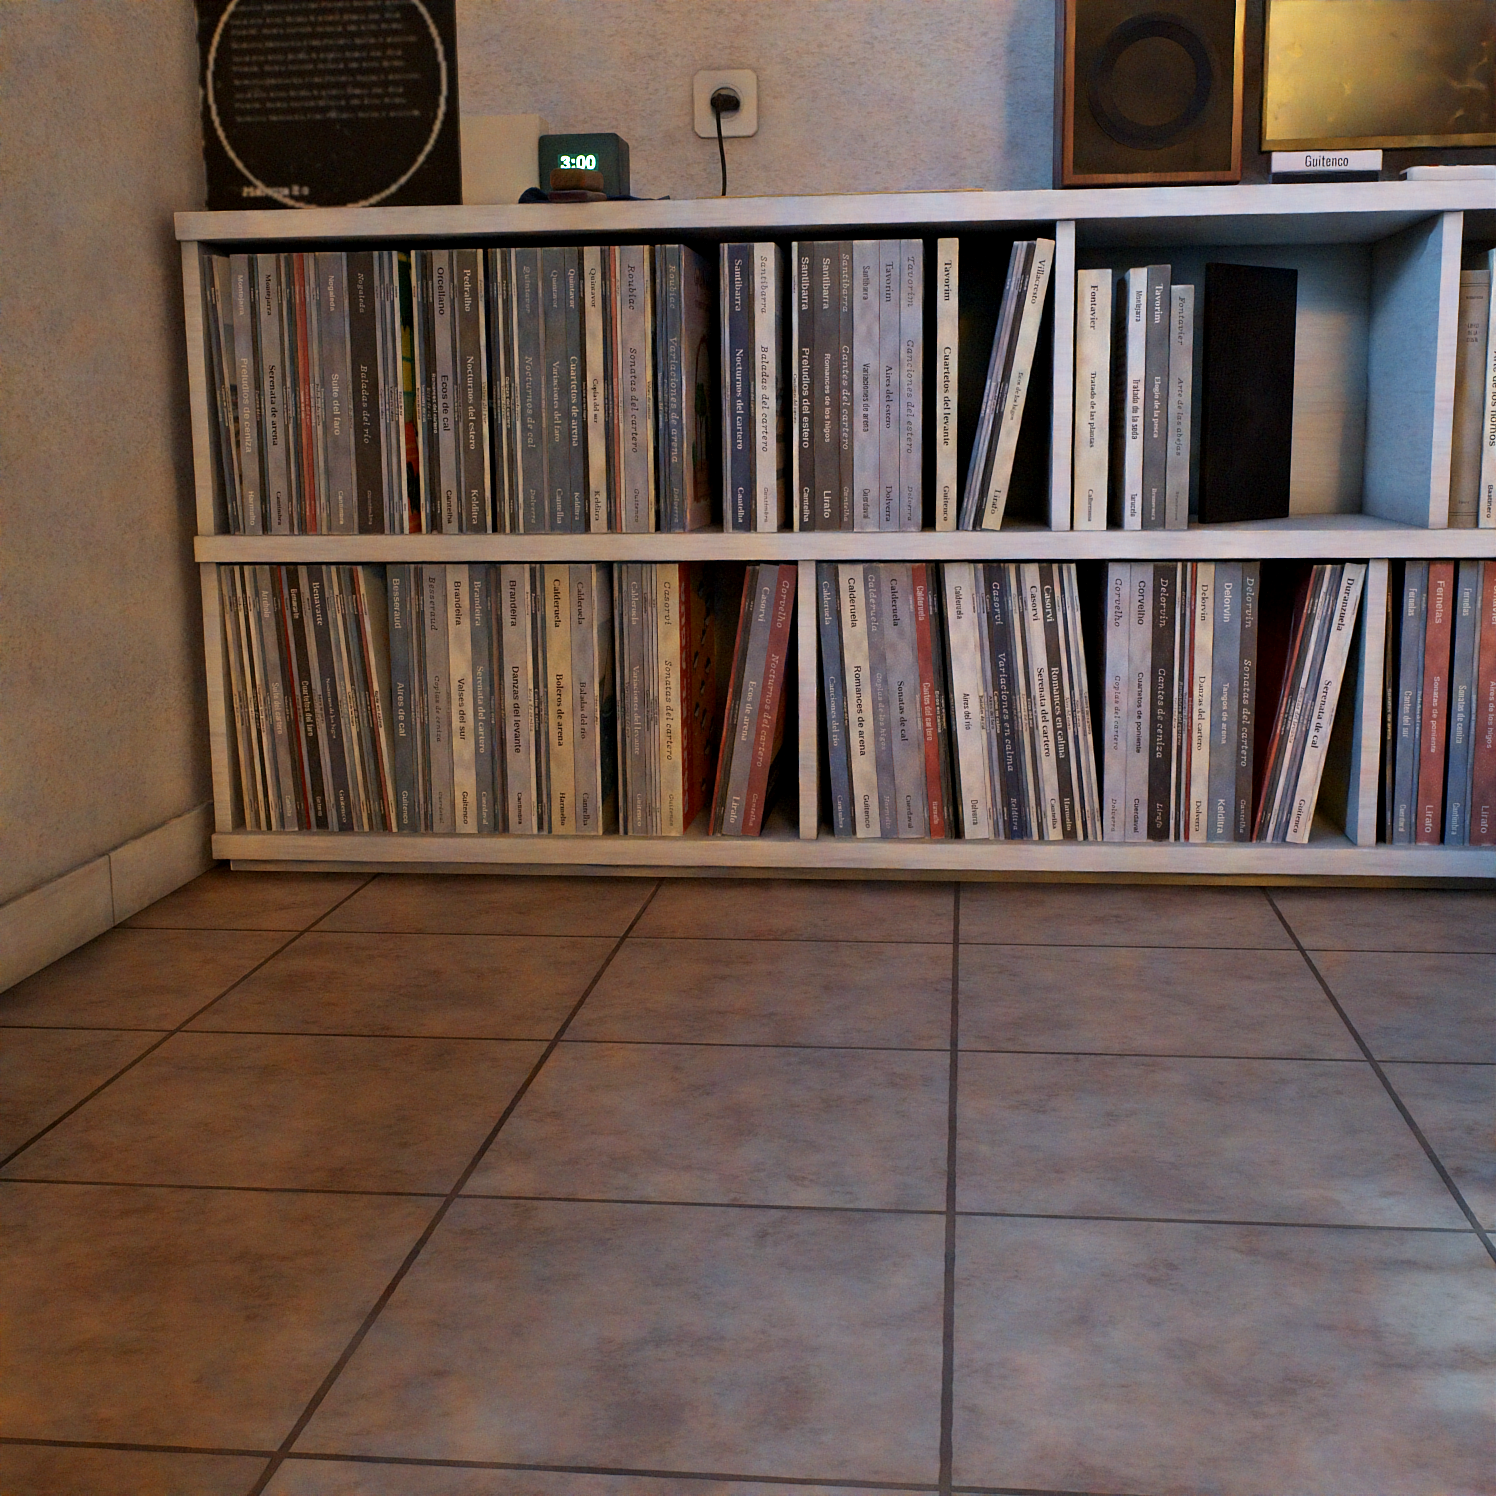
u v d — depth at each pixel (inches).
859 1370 42.37
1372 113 87.74
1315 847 84.38
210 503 87.69
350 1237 49.66
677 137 97.30
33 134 74.28
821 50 95.80
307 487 87.48
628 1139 56.24
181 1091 60.78
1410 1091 59.47
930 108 95.68
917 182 96.35
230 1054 64.33
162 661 86.63
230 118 89.84
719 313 96.21
